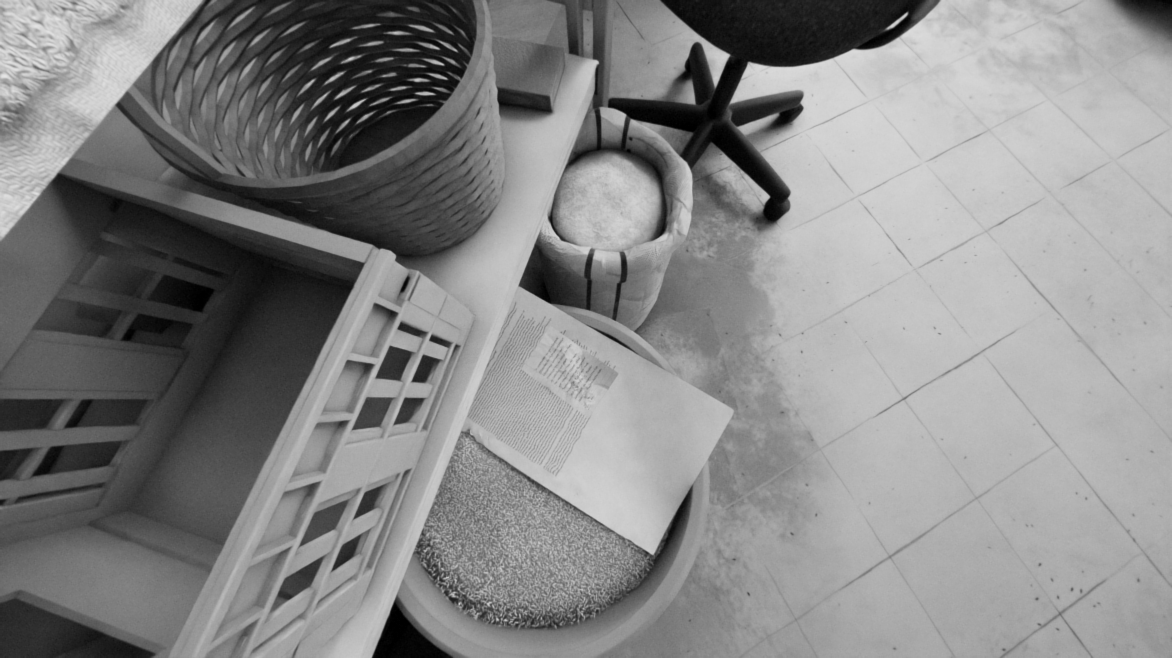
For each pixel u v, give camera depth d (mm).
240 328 318
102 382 245
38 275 204
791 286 851
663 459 417
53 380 223
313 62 311
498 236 352
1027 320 832
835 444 758
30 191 59
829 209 905
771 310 835
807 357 806
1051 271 864
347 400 192
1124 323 831
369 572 263
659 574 385
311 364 310
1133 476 745
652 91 1000
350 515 218
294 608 194
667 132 964
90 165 196
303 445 163
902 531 716
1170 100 1001
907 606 682
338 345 171
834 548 707
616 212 464
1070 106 994
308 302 325
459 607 387
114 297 240
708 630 670
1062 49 1047
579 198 470
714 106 802
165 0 67
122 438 265
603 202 467
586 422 431
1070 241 885
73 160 197
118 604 206
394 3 293
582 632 375
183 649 139
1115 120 982
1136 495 735
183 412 297
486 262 345
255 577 164
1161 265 870
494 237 352
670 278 854
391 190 223
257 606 169
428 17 296
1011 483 740
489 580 395
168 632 198
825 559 702
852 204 909
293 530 178
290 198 202
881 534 714
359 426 297
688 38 1051
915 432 765
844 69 1024
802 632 670
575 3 368
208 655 151
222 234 262
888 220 898
